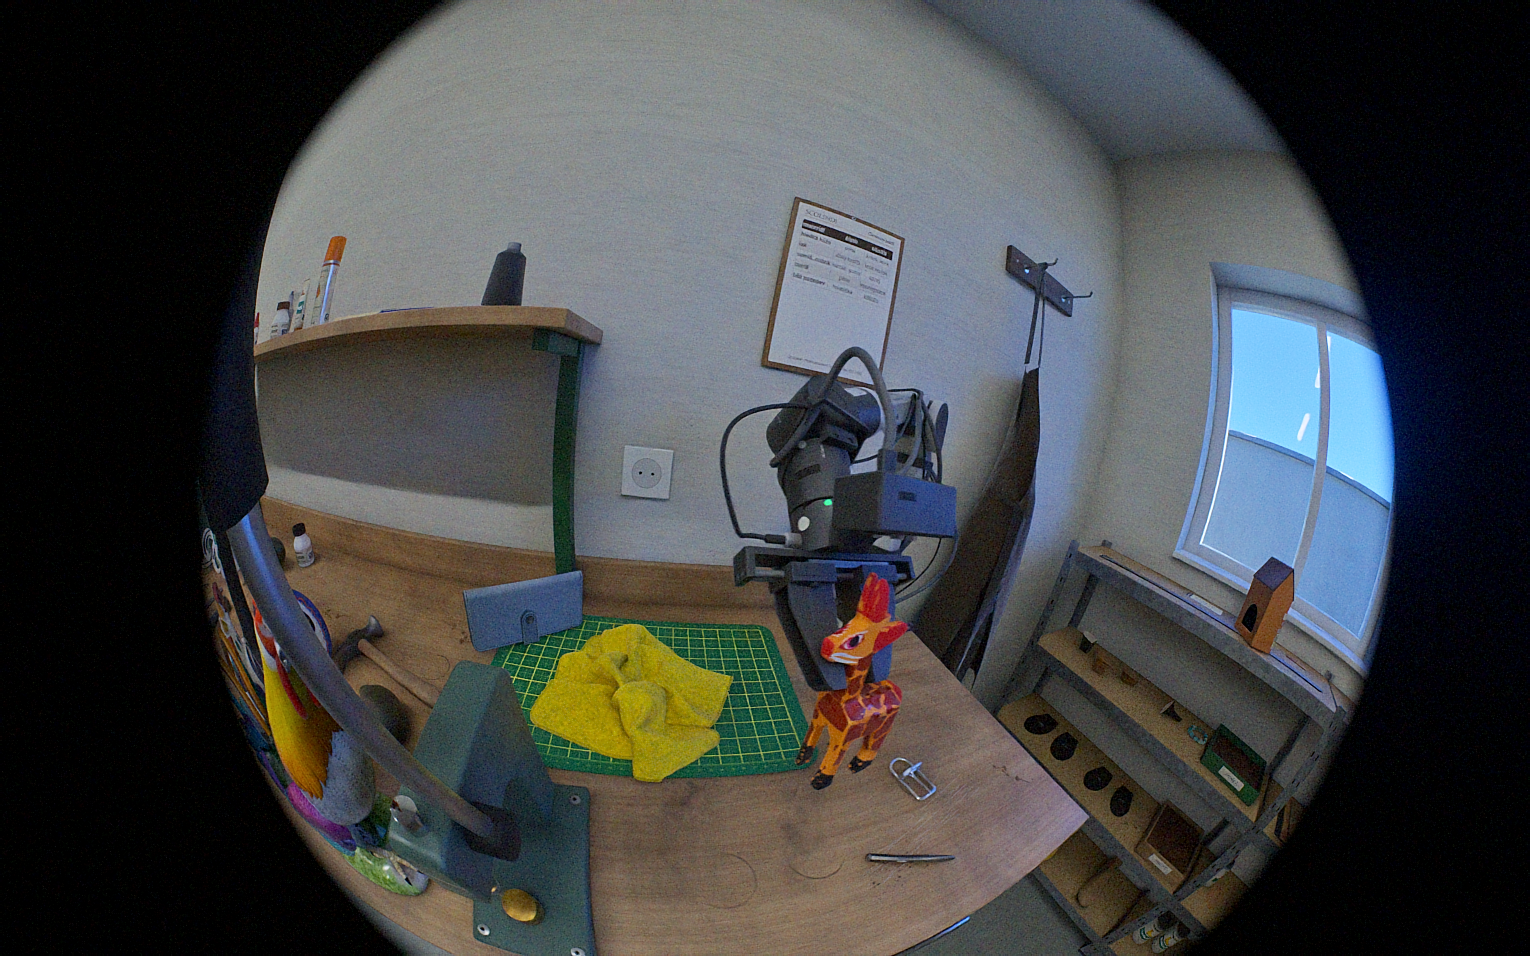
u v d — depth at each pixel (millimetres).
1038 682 1117
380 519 408
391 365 354
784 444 293
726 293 535
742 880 208
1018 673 967
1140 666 752
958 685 539
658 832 239
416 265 318
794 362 597
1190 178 389
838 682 213
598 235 438
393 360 353
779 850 248
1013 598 1025
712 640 563
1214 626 413
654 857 211
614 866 187
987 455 804
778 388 609
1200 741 382
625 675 417
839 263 566
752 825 273
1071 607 1075
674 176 441
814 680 229
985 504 719
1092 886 403
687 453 594
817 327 590
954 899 184
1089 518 1055
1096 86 372
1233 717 352
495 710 157
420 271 327
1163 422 775
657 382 545
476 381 437
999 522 704
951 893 192
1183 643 622
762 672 513
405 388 380
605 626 524
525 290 425
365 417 350
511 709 182
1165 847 273
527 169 345
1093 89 395
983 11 293
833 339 605
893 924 165
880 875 223
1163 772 511
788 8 318
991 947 377
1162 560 757
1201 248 486
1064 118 578
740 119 430
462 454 459
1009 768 358
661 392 551
